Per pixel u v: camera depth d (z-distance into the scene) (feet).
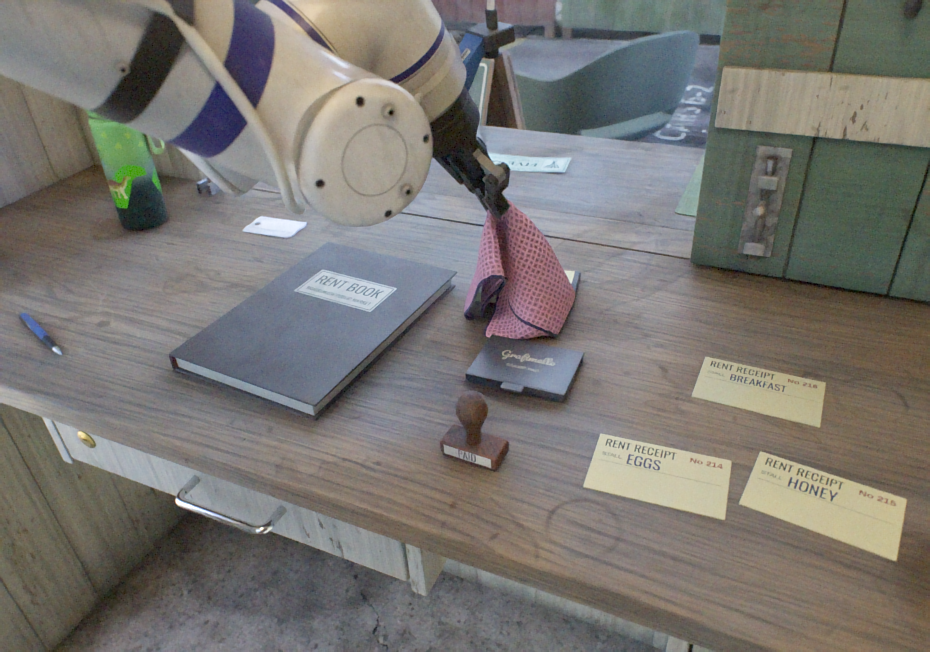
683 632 1.896
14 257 3.677
